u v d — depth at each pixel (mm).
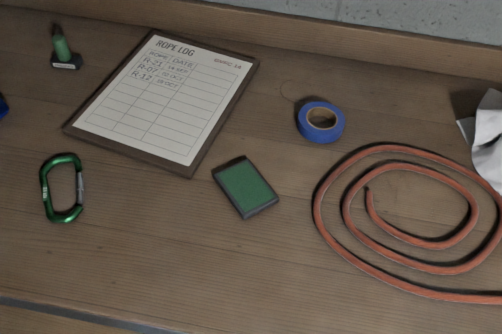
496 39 794
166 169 661
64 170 658
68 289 546
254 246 597
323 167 688
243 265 579
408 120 763
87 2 864
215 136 705
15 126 706
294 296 557
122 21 885
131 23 885
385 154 712
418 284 576
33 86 764
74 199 627
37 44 835
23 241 583
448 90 818
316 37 833
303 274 576
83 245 584
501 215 640
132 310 535
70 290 546
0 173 648
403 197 661
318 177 676
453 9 764
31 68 792
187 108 734
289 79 812
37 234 590
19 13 892
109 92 748
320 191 646
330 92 797
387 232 618
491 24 773
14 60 803
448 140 739
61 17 891
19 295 539
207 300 547
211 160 685
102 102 732
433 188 675
